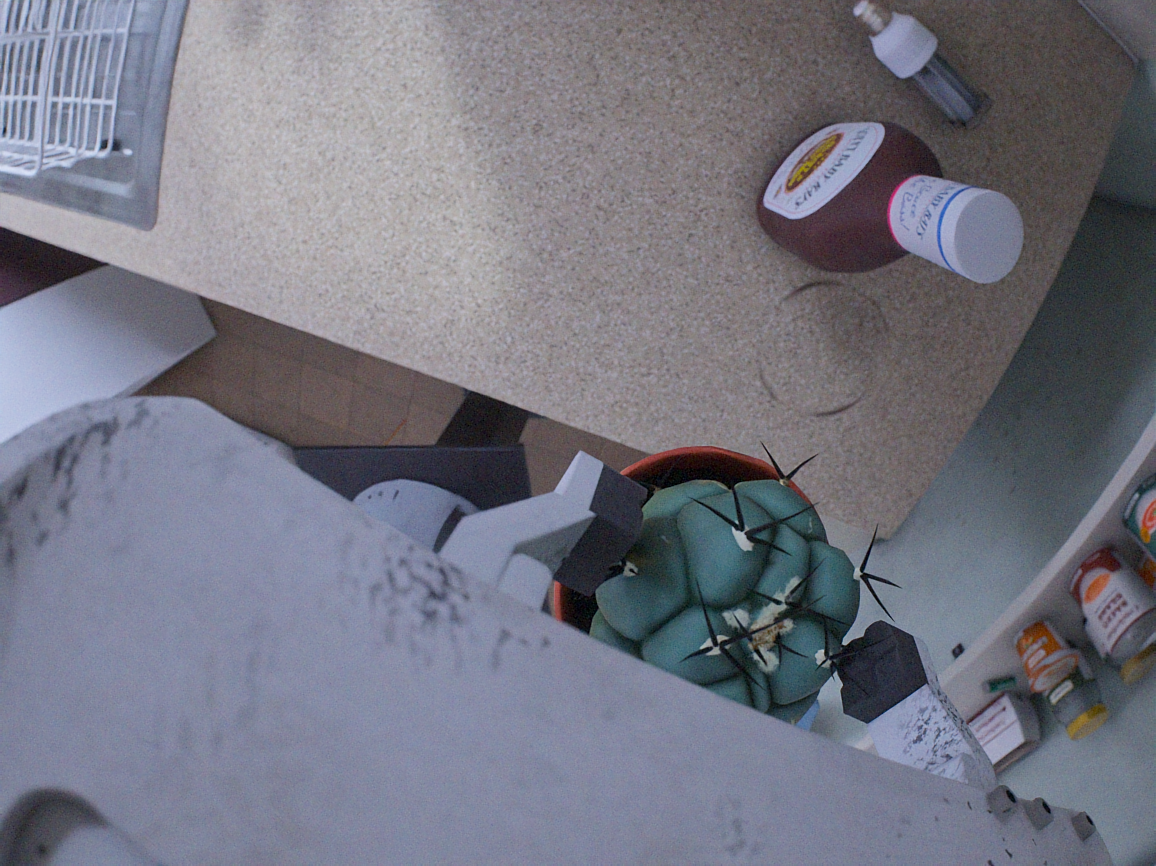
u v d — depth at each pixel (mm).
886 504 504
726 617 92
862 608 996
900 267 386
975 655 468
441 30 331
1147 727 310
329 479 658
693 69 333
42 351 867
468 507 642
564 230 408
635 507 89
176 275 455
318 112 368
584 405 485
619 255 414
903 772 53
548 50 336
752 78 330
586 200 394
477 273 433
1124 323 510
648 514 110
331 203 410
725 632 90
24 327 815
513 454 606
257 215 418
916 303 398
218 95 358
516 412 1041
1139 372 473
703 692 52
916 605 838
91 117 363
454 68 347
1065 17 233
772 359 443
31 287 839
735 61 325
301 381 1560
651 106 351
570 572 90
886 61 285
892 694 90
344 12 322
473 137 376
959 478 838
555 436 1561
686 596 92
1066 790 378
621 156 374
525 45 335
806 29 302
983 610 672
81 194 405
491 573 61
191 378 1604
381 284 445
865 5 259
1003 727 472
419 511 609
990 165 325
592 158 377
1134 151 370
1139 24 182
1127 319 504
